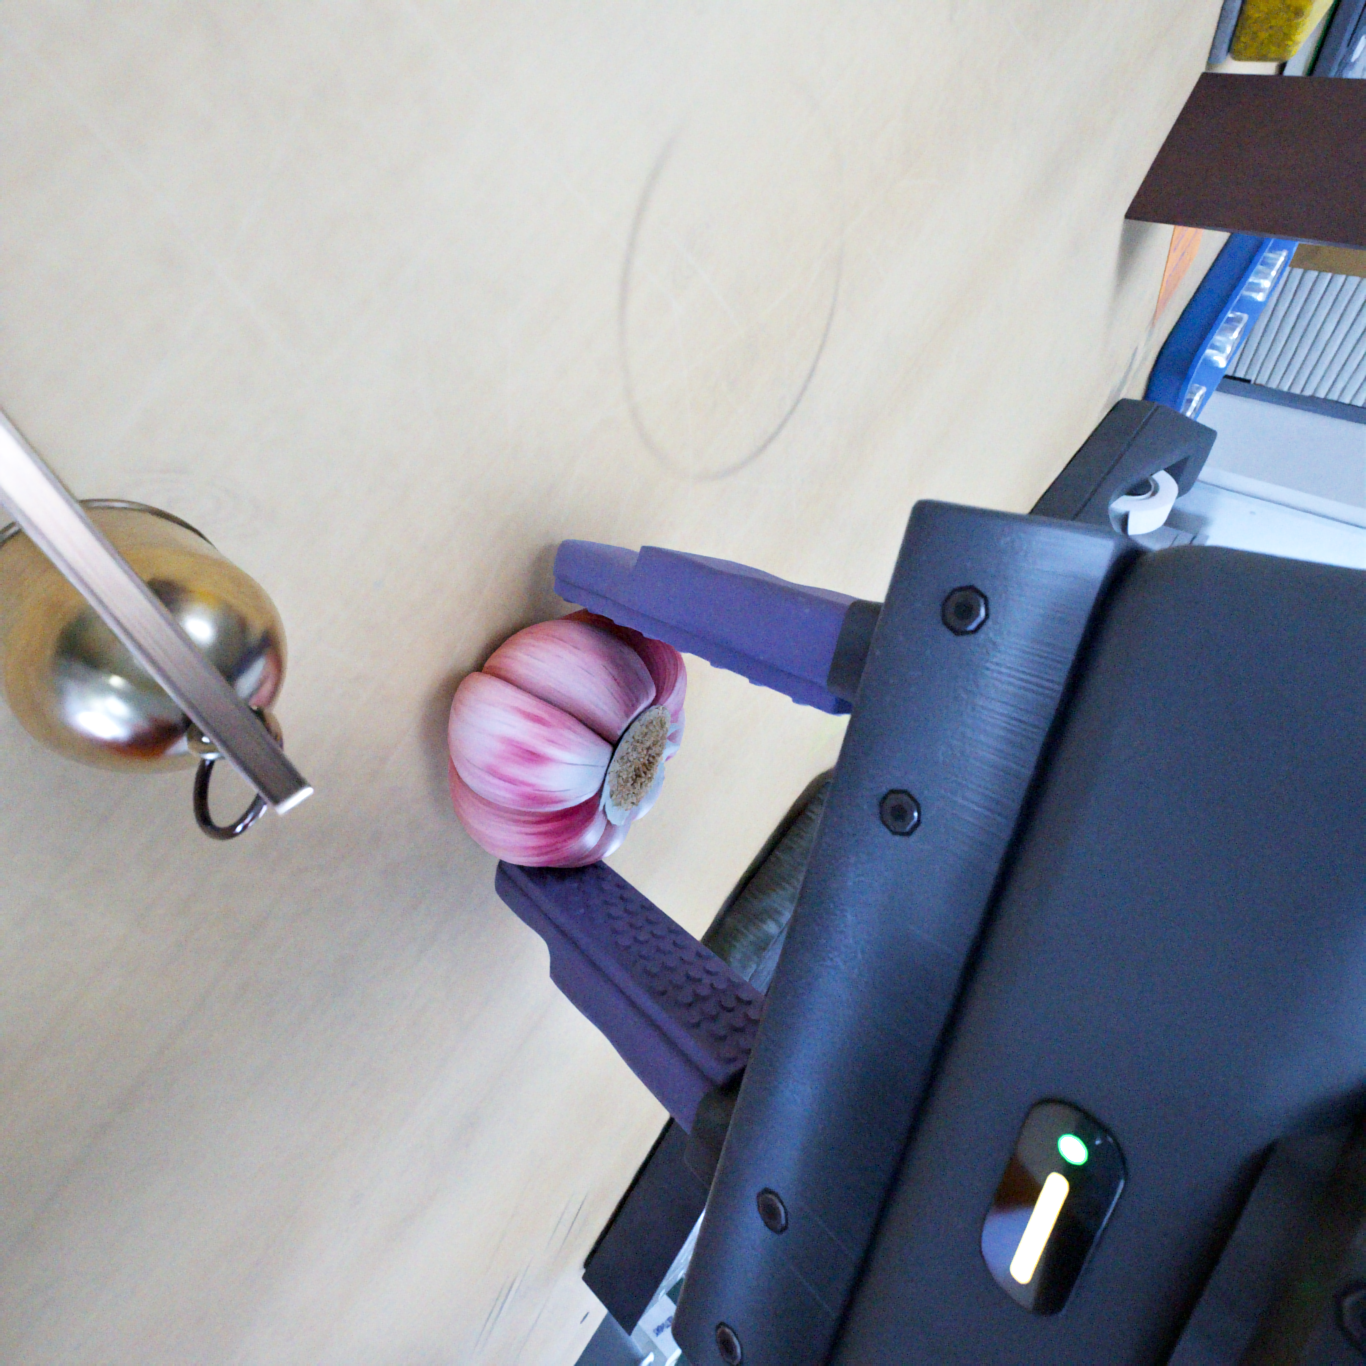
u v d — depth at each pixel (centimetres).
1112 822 6.0
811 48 14.9
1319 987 5.0
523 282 12.3
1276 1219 5.0
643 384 15.5
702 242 15.0
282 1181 18.2
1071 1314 6.1
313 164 9.3
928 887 7.2
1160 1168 5.7
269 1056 15.9
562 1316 46.8
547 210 12.0
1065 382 39.7
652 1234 43.1
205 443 9.8
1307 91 31.9
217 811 12.3
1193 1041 5.5
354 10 8.9
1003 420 34.6
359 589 12.5
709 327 16.3
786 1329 8.4
